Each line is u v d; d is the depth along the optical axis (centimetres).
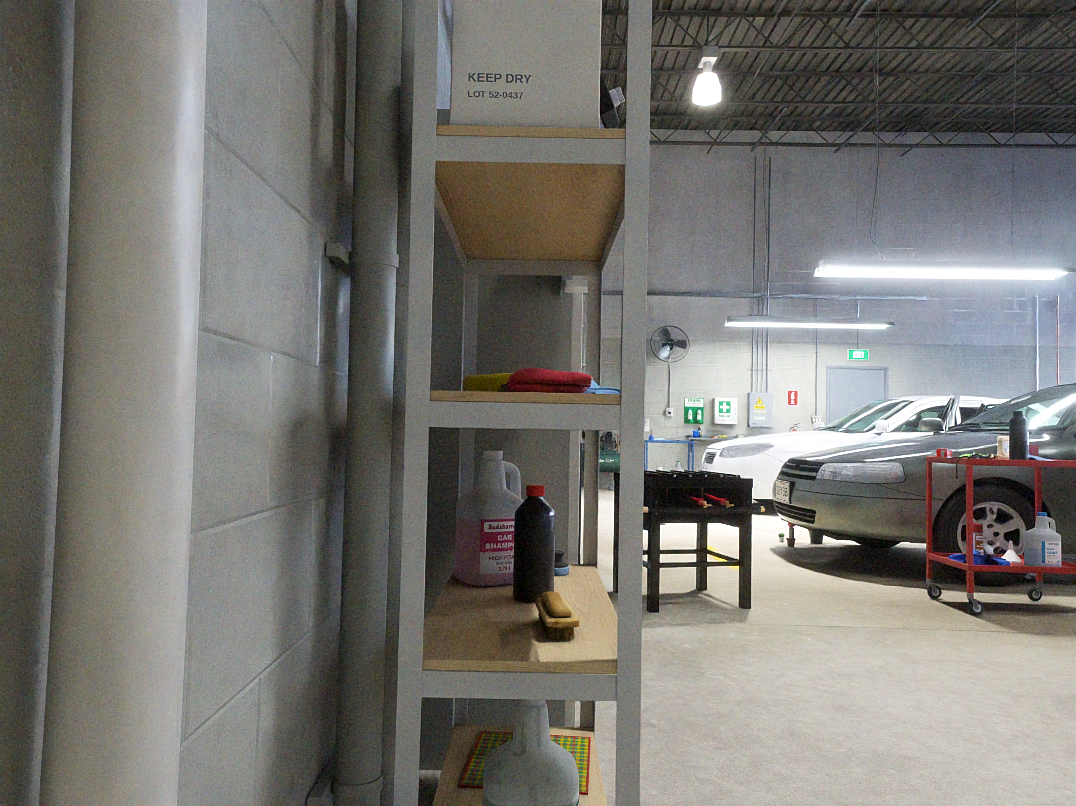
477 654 118.6
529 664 115.6
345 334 136.3
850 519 515.4
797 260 1294.3
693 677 295.8
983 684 298.2
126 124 50.5
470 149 118.5
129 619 49.9
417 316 117.2
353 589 124.5
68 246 51.8
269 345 98.1
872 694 282.4
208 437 80.7
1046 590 489.6
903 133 1302.0
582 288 207.2
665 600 429.6
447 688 115.4
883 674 306.4
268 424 98.8
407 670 115.2
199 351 78.2
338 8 128.4
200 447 78.9
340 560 136.2
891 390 1285.8
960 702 277.1
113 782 49.3
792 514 574.3
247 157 89.8
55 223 55.1
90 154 50.4
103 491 49.5
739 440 952.9
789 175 1299.8
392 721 143.3
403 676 115.2
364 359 125.7
